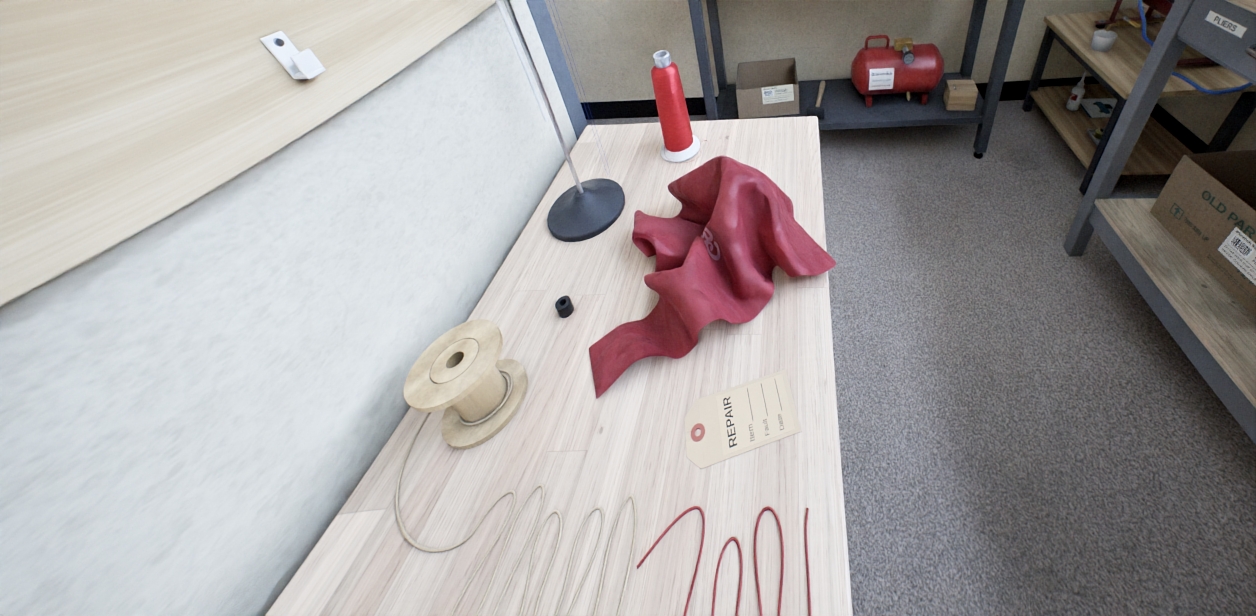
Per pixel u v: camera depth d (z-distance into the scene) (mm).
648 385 448
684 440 409
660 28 2269
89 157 294
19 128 279
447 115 529
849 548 1095
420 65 498
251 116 351
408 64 465
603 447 411
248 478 370
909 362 1402
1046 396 1311
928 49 1965
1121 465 1192
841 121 2014
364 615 356
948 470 1193
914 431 1262
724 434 409
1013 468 1191
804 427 408
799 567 341
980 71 2309
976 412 1289
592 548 361
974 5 2043
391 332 462
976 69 2304
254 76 354
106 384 313
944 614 1014
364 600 362
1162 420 1263
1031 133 2173
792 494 373
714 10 2090
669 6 2205
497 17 617
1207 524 1118
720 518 366
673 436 412
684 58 2351
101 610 322
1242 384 1080
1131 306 1497
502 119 619
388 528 390
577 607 339
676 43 2308
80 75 293
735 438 406
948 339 1448
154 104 314
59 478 304
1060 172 1964
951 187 1948
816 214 600
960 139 2183
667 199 645
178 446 339
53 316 298
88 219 294
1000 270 1623
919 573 1059
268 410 377
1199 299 1226
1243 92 1626
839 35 2240
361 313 436
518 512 382
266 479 379
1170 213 1375
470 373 402
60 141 287
